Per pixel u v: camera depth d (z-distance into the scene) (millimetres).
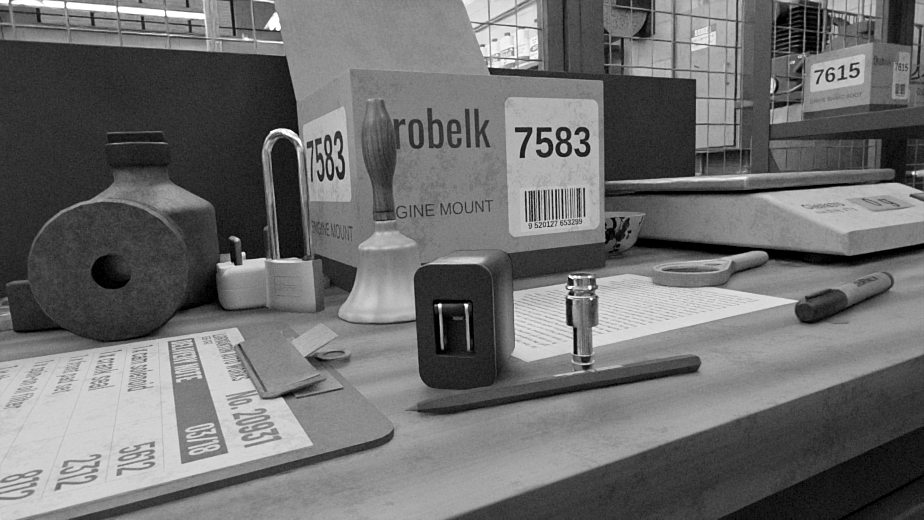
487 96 525
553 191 570
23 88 589
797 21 2191
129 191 475
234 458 203
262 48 3139
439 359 271
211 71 667
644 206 743
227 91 677
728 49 2744
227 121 681
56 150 607
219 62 670
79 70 609
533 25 3886
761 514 290
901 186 705
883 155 1410
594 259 604
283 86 706
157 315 398
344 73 477
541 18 930
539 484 183
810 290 450
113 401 266
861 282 401
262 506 178
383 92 480
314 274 452
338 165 519
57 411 257
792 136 1076
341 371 306
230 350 343
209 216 508
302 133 625
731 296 441
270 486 190
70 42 645
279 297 465
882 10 1369
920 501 349
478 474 191
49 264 374
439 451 209
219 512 176
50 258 374
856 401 265
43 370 320
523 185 553
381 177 423
